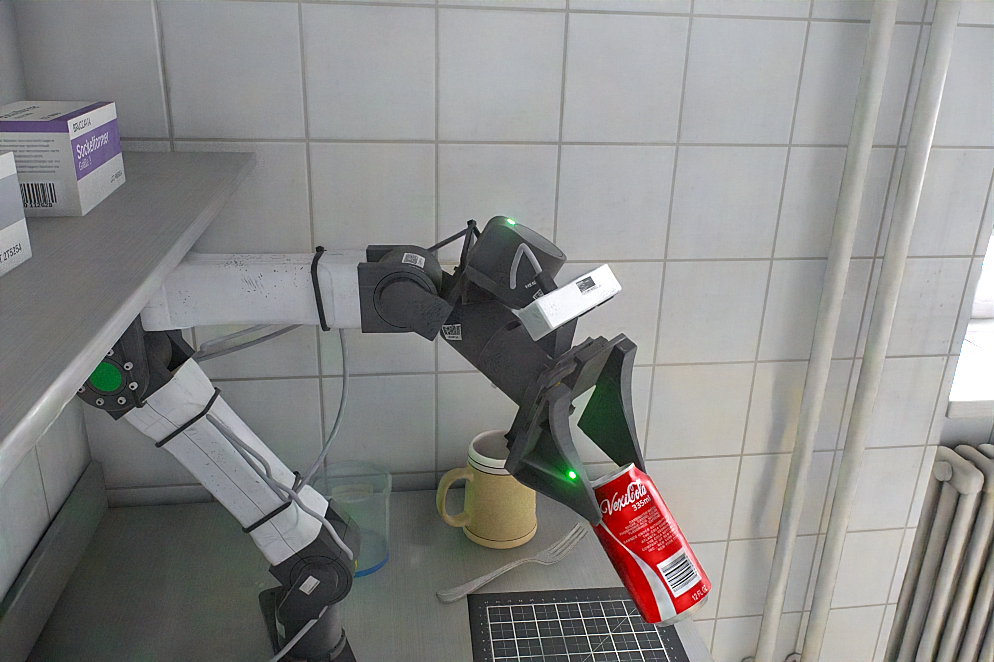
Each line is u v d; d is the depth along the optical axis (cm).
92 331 38.5
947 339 116.3
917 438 121.9
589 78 95.2
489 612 87.4
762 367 113.2
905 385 118.0
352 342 102.5
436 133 94.8
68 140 57.7
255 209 94.7
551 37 92.9
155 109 89.2
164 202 65.0
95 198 63.0
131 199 65.7
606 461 114.8
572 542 97.9
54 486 90.9
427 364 105.2
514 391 65.2
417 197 97.1
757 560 125.7
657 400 112.5
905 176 101.0
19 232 48.1
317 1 87.8
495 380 66.5
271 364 101.9
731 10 94.9
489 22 91.2
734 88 98.3
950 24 93.9
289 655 78.4
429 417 108.0
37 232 55.2
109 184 67.1
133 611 86.2
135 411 68.0
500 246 65.2
